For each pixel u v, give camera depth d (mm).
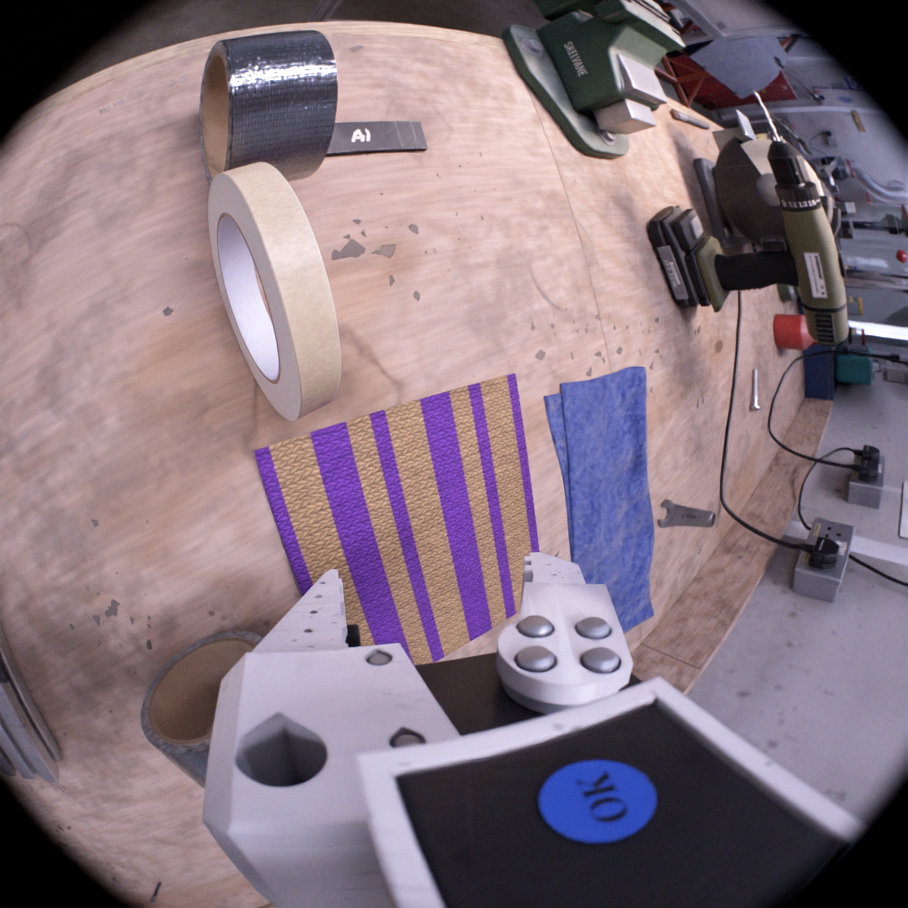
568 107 310
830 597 446
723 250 553
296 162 164
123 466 190
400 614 302
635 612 496
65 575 170
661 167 433
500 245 309
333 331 143
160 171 168
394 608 299
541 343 345
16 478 148
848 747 245
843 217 2073
